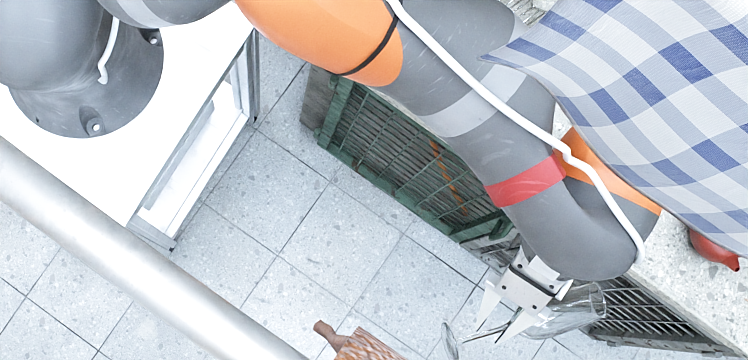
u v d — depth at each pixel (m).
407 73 0.930
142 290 0.301
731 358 2.408
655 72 0.455
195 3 1.003
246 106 2.104
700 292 1.527
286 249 2.325
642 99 0.489
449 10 0.930
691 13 0.386
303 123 2.342
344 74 0.933
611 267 1.036
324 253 2.333
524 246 1.157
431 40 0.902
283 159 2.347
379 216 2.356
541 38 0.503
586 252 1.019
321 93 1.944
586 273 1.049
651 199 0.596
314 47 0.893
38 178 0.302
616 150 0.561
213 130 2.188
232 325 0.303
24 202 0.300
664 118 0.487
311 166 2.352
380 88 0.958
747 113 0.427
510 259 2.172
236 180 2.331
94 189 1.509
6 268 2.253
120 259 0.301
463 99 0.956
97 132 1.506
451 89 0.949
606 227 1.007
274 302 2.309
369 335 0.328
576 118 0.578
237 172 2.333
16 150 0.305
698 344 1.698
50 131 1.502
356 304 2.328
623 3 0.418
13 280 2.252
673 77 0.447
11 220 2.266
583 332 2.314
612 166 0.587
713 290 1.530
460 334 2.346
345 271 2.334
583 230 1.004
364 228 2.349
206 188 2.321
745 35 0.368
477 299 2.359
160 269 0.303
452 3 0.937
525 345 2.359
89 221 0.302
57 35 1.117
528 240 1.045
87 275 2.271
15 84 1.162
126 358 2.260
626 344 2.272
